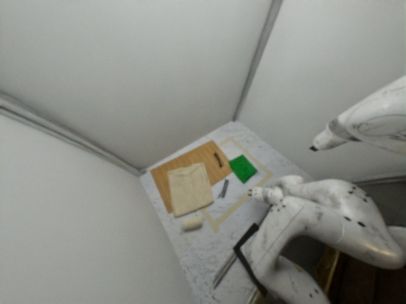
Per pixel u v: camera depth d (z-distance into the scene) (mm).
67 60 291
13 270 166
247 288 502
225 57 522
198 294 485
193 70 466
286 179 434
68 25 270
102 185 363
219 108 761
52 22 262
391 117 206
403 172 513
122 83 361
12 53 266
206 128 838
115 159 504
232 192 689
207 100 635
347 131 274
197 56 441
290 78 585
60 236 210
